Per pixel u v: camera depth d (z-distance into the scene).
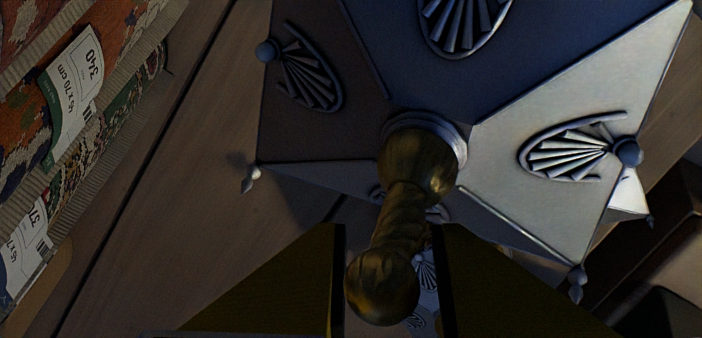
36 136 0.364
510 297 0.147
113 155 0.579
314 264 0.164
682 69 0.555
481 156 0.180
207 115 0.685
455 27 0.174
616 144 0.181
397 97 0.179
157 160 0.717
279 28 0.203
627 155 0.179
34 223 0.481
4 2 0.214
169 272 0.759
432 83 0.177
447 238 0.169
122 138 0.596
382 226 0.160
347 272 0.154
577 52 0.168
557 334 0.136
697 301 0.633
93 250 0.778
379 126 0.185
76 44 0.401
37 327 0.839
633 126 0.180
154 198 0.733
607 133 0.179
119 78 0.461
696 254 0.620
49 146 0.381
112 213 0.754
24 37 0.231
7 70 0.259
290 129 0.212
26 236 0.474
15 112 0.353
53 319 0.828
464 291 0.150
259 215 0.705
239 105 0.672
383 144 0.178
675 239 0.635
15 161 0.348
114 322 0.804
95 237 0.771
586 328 0.137
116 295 0.790
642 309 0.637
